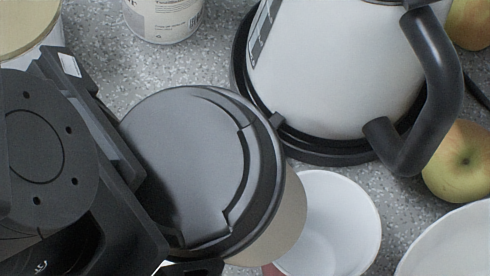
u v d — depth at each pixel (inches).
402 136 29.70
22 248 11.56
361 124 28.19
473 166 27.88
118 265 14.52
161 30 30.48
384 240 29.23
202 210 16.34
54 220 11.02
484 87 31.59
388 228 29.39
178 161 16.60
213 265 16.37
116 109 30.43
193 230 16.32
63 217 11.14
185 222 16.39
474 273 28.65
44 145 11.36
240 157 16.29
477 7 29.78
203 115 16.56
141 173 15.27
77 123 11.94
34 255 13.84
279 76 27.54
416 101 30.45
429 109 23.35
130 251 14.37
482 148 27.76
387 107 27.70
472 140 27.78
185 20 30.28
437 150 27.91
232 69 30.26
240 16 32.09
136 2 29.39
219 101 16.48
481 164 27.72
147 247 14.15
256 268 28.62
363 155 29.37
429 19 22.94
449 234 27.59
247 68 29.81
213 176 16.38
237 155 16.31
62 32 28.61
